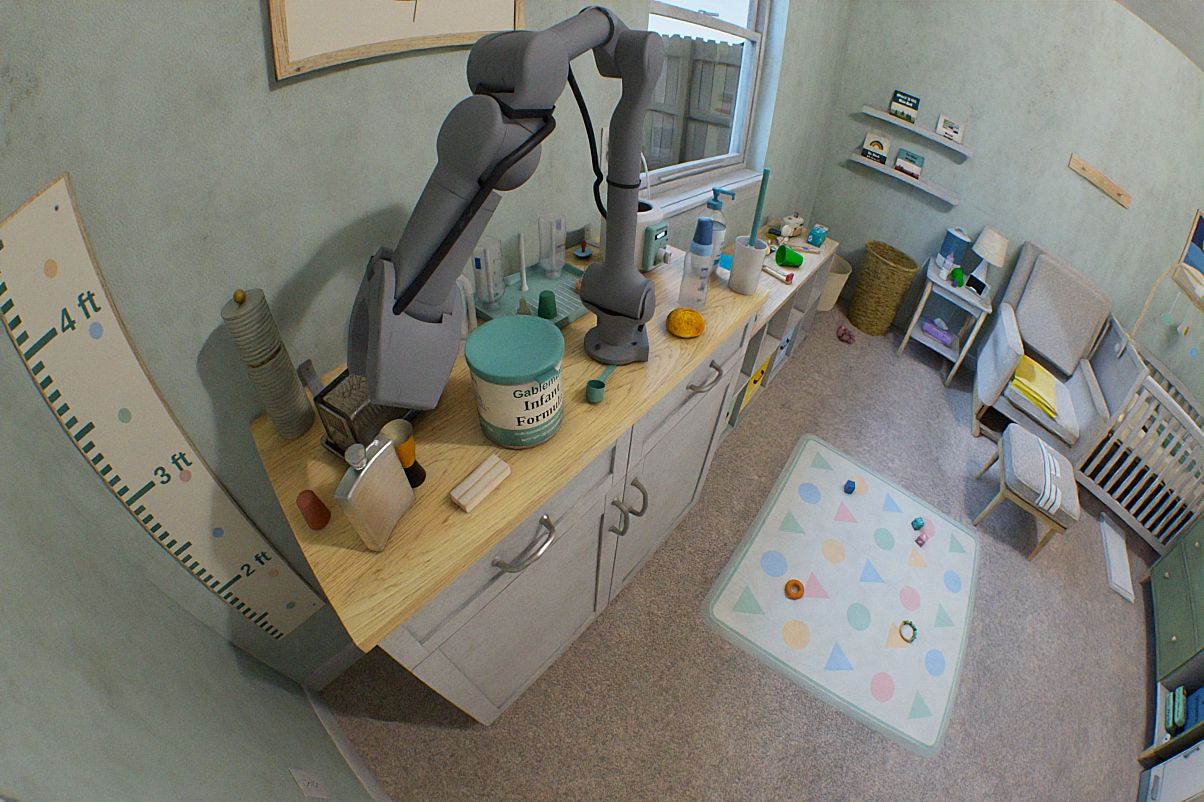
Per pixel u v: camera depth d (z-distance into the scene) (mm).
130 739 204
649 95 473
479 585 584
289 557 784
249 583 696
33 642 125
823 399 2074
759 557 1446
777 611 1298
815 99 1919
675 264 1021
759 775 926
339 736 879
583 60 794
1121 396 1159
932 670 1080
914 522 1506
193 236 410
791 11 1302
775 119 1648
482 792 879
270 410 537
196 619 596
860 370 2272
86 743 127
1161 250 967
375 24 450
